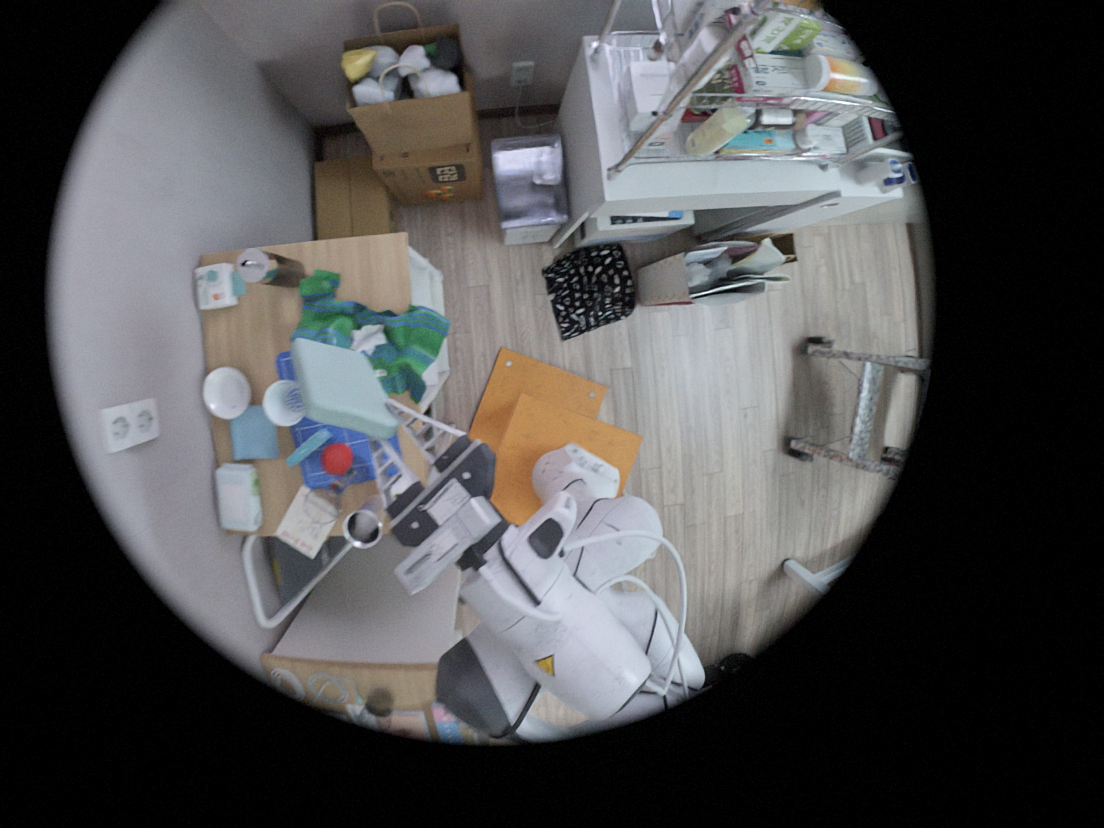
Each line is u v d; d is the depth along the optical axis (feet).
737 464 4.937
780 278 3.442
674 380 4.989
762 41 1.613
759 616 4.824
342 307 2.535
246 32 3.019
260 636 2.612
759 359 5.002
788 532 4.888
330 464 2.326
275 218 3.807
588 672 0.856
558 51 3.834
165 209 2.325
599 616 0.959
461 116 3.249
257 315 2.610
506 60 3.930
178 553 2.045
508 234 4.405
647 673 0.895
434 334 2.574
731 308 5.033
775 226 4.061
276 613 2.924
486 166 5.112
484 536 1.054
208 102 2.776
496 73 4.149
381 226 4.578
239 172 3.208
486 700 0.968
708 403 4.975
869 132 2.408
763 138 2.392
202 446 2.475
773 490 4.919
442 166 3.884
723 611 4.834
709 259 3.923
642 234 4.416
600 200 2.895
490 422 4.920
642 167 2.745
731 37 1.229
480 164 3.944
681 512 4.908
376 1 2.940
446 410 4.966
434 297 4.654
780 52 1.708
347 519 2.233
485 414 4.925
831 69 1.555
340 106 4.465
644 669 0.894
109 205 1.862
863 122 2.427
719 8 1.469
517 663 1.047
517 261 5.055
